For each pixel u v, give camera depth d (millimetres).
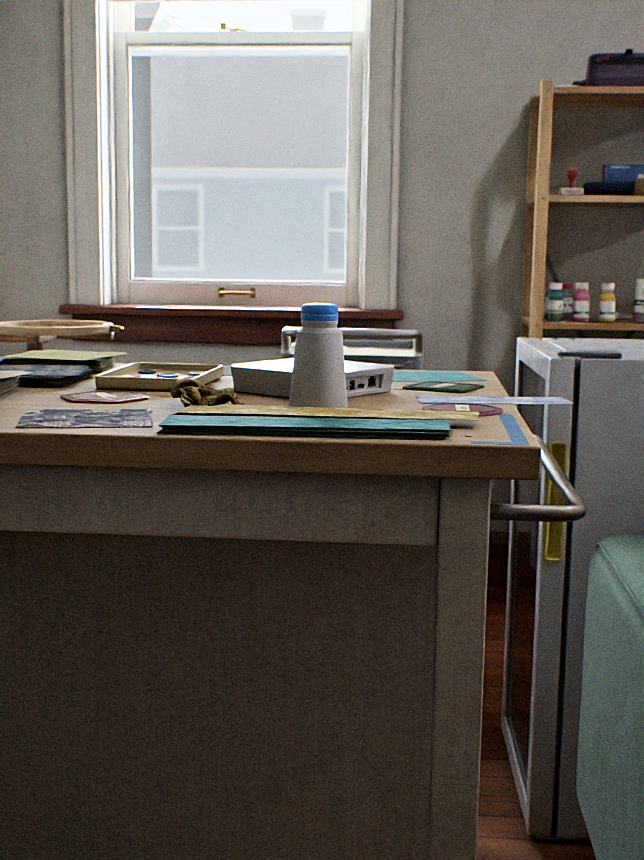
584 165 3453
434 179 3500
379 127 3471
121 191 3697
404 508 1061
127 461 1041
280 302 3708
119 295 3753
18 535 1381
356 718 1379
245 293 3679
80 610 1389
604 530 1965
